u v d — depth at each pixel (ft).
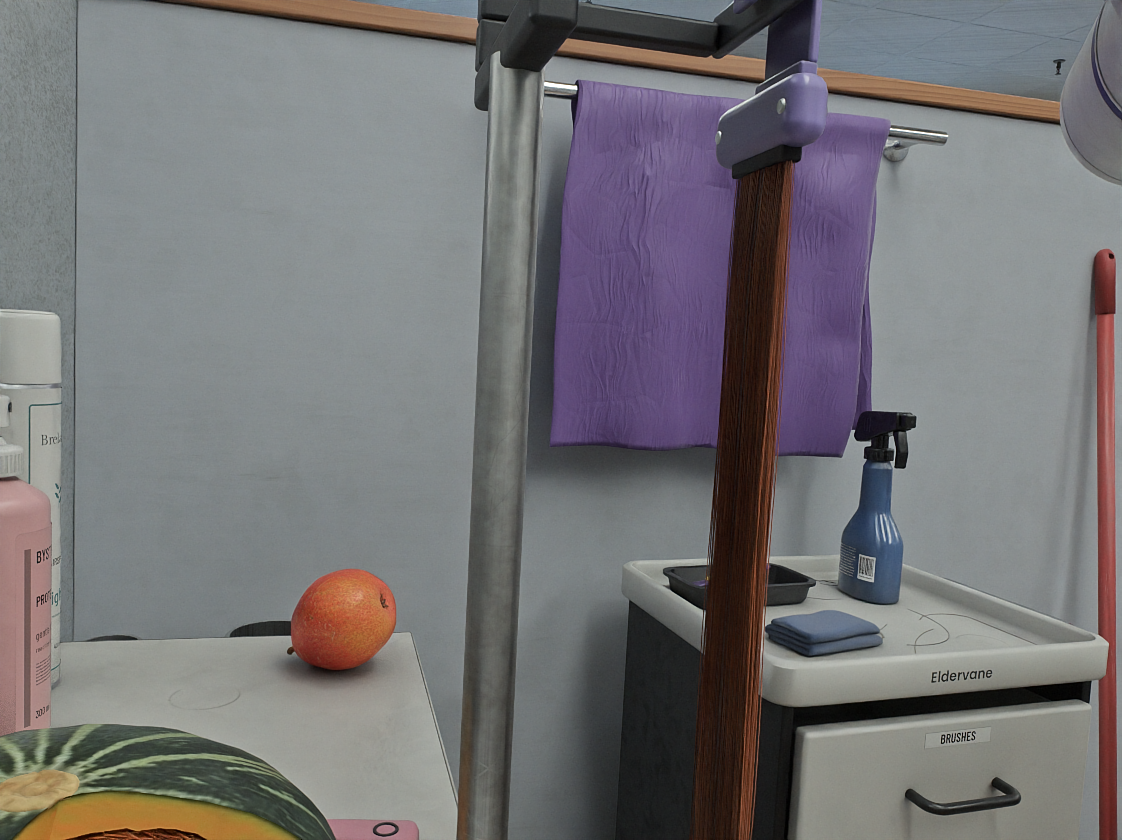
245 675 2.092
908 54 18.148
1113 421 4.411
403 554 3.782
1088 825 4.842
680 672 3.241
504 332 0.679
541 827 4.054
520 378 0.687
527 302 0.685
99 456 3.455
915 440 4.349
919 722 2.709
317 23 3.505
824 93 0.671
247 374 3.560
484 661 0.701
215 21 3.412
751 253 0.743
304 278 3.580
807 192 3.788
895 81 4.106
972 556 4.494
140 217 3.412
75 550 3.465
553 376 3.871
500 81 0.667
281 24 3.471
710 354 3.801
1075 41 16.950
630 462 3.995
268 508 3.629
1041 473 4.550
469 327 3.761
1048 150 4.381
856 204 3.818
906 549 4.394
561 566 3.961
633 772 3.620
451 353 3.753
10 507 1.538
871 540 3.557
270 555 3.648
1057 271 4.459
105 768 0.935
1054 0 15.138
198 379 3.517
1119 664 4.791
